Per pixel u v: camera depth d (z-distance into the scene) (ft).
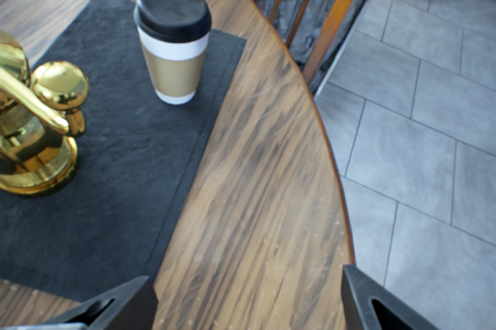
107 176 0.970
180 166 1.031
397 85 5.196
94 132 1.032
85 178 0.954
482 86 5.584
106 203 0.931
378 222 3.936
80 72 0.334
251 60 1.333
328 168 1.146
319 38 1.815
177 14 0.855
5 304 0.784
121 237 0.895
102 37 1.230
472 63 5.849
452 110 5.151
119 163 0.997
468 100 5.339
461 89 5.443
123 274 0.851
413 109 4.998
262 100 1.240
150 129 1.076
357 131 4.580
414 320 0.326
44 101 0.319
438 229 4.044
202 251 0.930
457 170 4.568
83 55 1.173
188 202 0.992
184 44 0.869
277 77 1.313
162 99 1.130
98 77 1.138
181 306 0.851
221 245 0.948
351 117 4.680
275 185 1.075
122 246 0.884
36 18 1.232
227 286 0.896
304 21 3.211
